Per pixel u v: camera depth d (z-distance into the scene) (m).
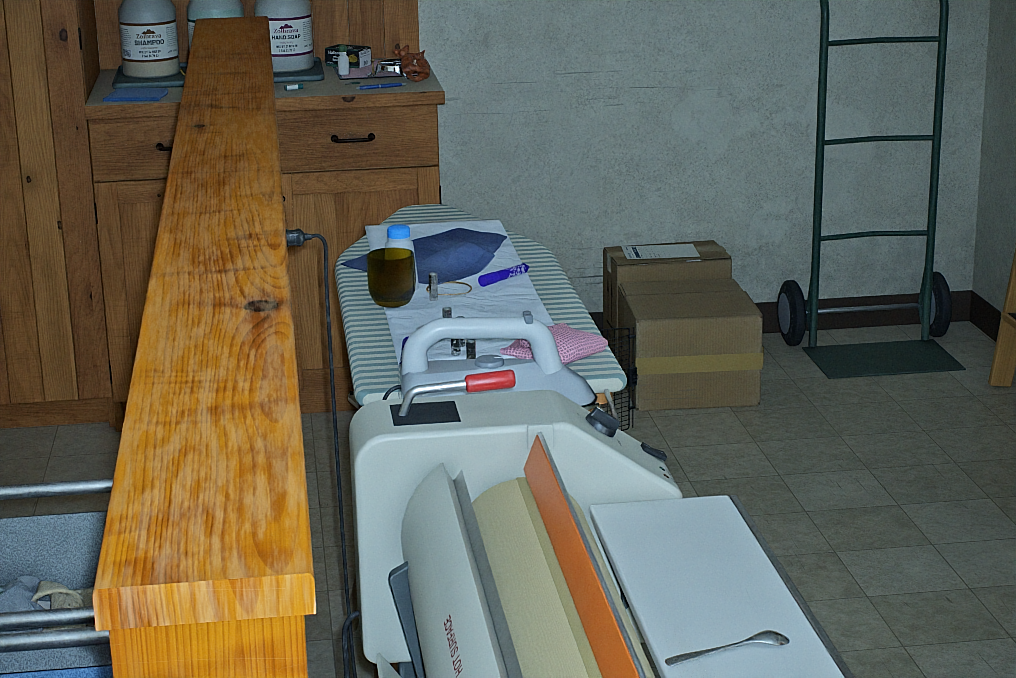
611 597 1.737
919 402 5.046
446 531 1.975
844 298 5.649
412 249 3.069
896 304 5.543
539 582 1.897
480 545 1.954
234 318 1.742
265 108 2.726
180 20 5.108
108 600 1.195
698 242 5.484
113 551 1.246
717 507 2.176
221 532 1.273
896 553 4.129
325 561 4.145
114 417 4.973
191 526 1.283
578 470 2.178
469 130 5.330
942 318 5.475
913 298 5.679
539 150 5.377
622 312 5.198
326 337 4.930
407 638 2.089
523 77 5.303
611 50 5.313
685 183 5.468
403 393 2.506
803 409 5.011
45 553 2.707
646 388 4.999
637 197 5.461
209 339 1.682
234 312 1.760
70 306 4.842
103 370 4.907
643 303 5.079
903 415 4.954
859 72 5.435
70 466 4.716
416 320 2.931
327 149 4.764
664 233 5.508
